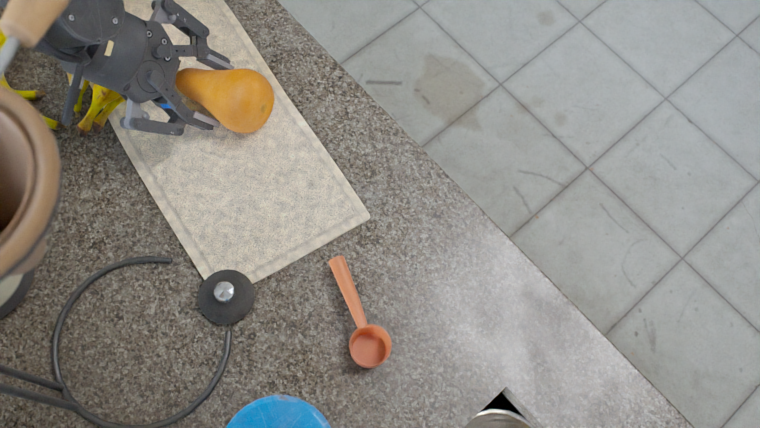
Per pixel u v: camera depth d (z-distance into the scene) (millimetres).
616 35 1920
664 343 1625
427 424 678
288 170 758
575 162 1776
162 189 742
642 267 1688
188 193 742
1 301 664
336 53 1845
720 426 1566
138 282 709
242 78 719
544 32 1909
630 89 1862
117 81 645
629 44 1912
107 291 704
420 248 740
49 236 720
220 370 677
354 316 682
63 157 752
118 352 684
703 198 1762
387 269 730
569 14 1935
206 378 680
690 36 1934
